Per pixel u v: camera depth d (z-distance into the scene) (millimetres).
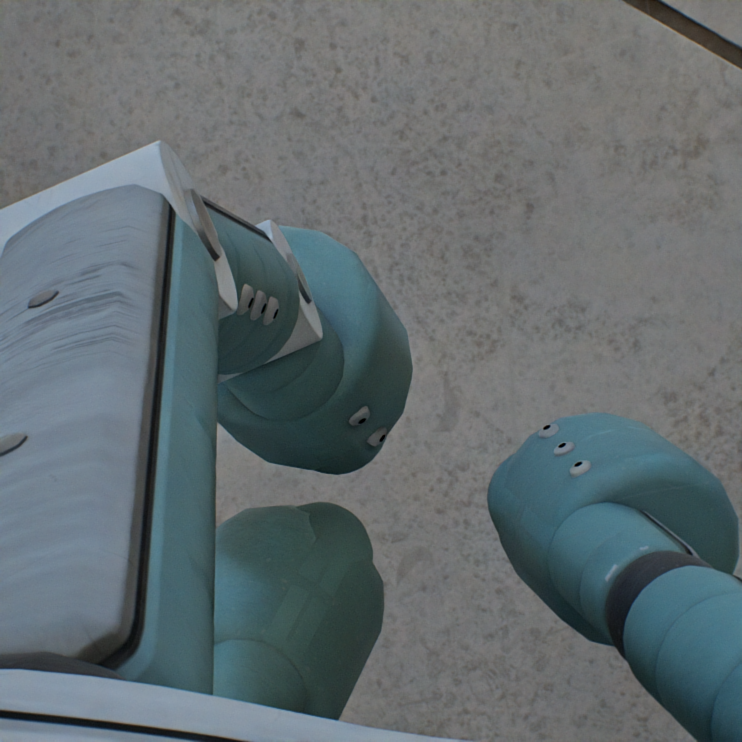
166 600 101
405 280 576
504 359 578
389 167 571
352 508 590
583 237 570
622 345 574
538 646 593
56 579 97
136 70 572
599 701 594
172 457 116
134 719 78
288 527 245
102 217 147
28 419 116
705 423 576
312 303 215
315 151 572
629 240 569
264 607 236
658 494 235
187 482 116
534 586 245
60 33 572
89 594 96
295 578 240
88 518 103
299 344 210
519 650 594
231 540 245
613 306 572
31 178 580
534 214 570
